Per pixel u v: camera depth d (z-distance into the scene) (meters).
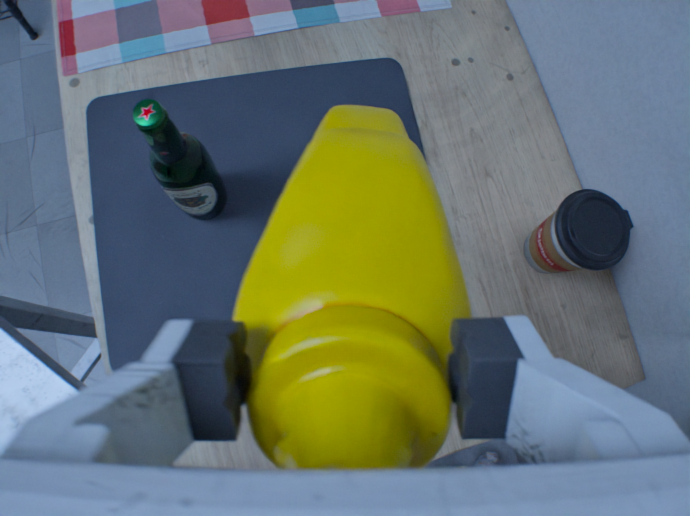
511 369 0.081
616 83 0.535
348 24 0.651
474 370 0.081
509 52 0.673
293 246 0.106
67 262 1.404
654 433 0.061
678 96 0.455
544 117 0.658
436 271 0.107
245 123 0.599
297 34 0.638
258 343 0.105
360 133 0.128
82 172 0.567
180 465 0.516
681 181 0.481
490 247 0.610
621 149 0.557
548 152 0.648
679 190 0.486
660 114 0.485
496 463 0.920
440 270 0.107
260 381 0.091
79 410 0.067
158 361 0.081
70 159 0.568
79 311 1.381
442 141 0.631
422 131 0.631
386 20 0.659
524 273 0.608
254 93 0.609
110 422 0.070
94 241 0.553
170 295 0.547
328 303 0.099
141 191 0.567
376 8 0.661
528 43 0.678
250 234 0.572
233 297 0.555
